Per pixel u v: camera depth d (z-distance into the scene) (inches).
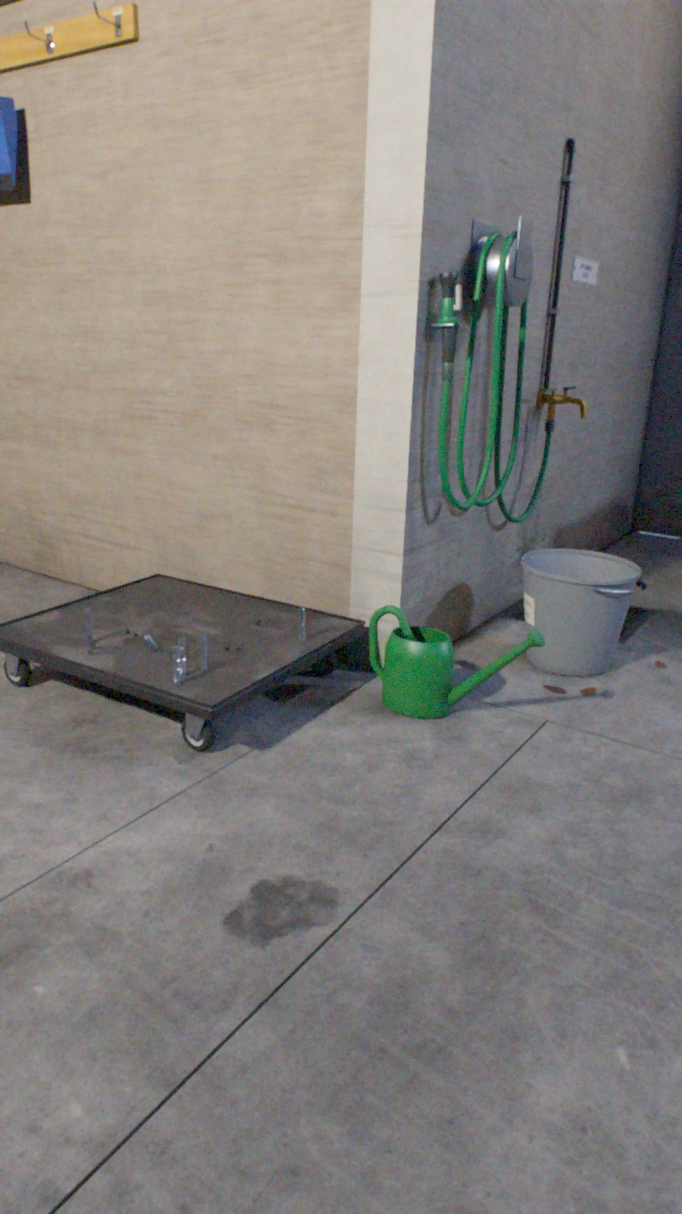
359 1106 33.84
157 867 48.44
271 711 68.84
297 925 44.07
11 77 85.34
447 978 40.76
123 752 61.42
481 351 77.55
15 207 90.04
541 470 91.06
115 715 67.23
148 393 85.73
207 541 86.35
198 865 48.74
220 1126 32.80
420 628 70.42
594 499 118.20
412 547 74.16
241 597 81.41
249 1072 35.23
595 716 69.86
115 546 95.07
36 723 65.45
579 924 44.84
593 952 42.82
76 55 79.61
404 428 69.58
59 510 99.31
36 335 93.50
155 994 39.20
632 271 110.82
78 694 70.84
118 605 77.90
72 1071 35.01
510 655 64.72
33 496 101.55
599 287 101.21
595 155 91.11
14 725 65.01
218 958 41.57
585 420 107.41
